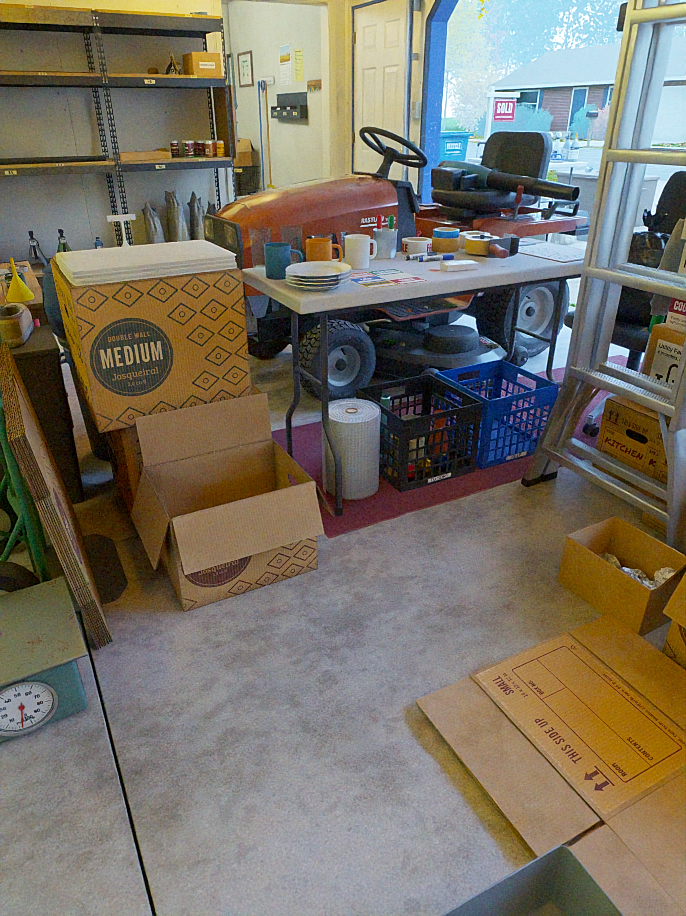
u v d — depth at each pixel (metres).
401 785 1.286
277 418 2.850
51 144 5.042
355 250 2.024
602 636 1.615
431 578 1.859
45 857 1.165
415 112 5.015
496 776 1.276
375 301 1.833
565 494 2.264
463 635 1.655
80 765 1.330
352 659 1.584
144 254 1.790
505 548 1.985
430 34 4.773
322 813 1.235
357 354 2.913
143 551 1.984
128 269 1.654
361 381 2.964
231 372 1.899
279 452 1.963
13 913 1.084
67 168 4.717
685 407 1.702
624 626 1.646
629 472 2.025
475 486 2.302
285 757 1.344
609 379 1.896
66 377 3.318
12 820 1.227
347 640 1.642
